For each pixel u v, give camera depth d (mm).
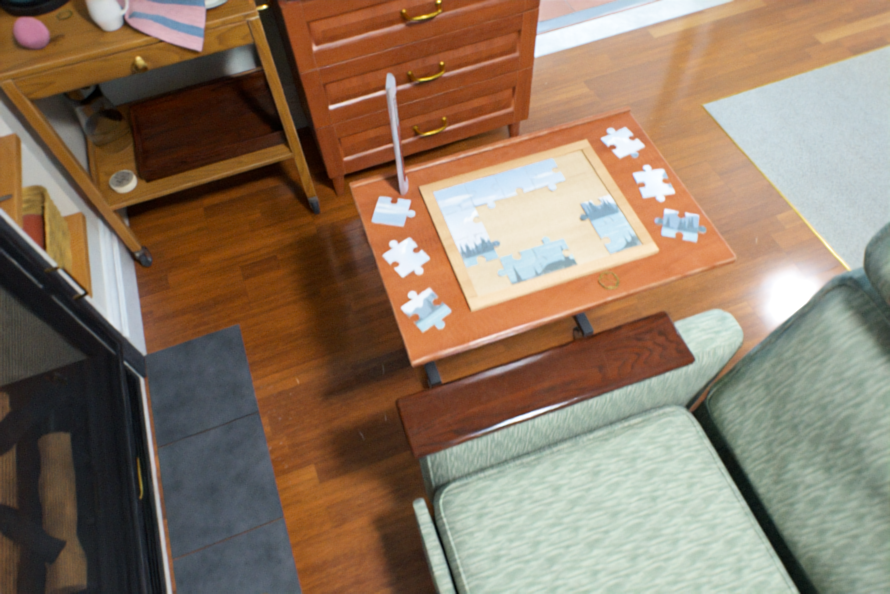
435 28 1715
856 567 963
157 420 1734
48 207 1592
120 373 1542
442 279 1114
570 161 1247
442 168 1256
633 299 1885
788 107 2290
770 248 1964
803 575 1180
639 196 1197
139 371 1771
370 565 1517
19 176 1448
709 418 1347
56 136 1545
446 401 1073
